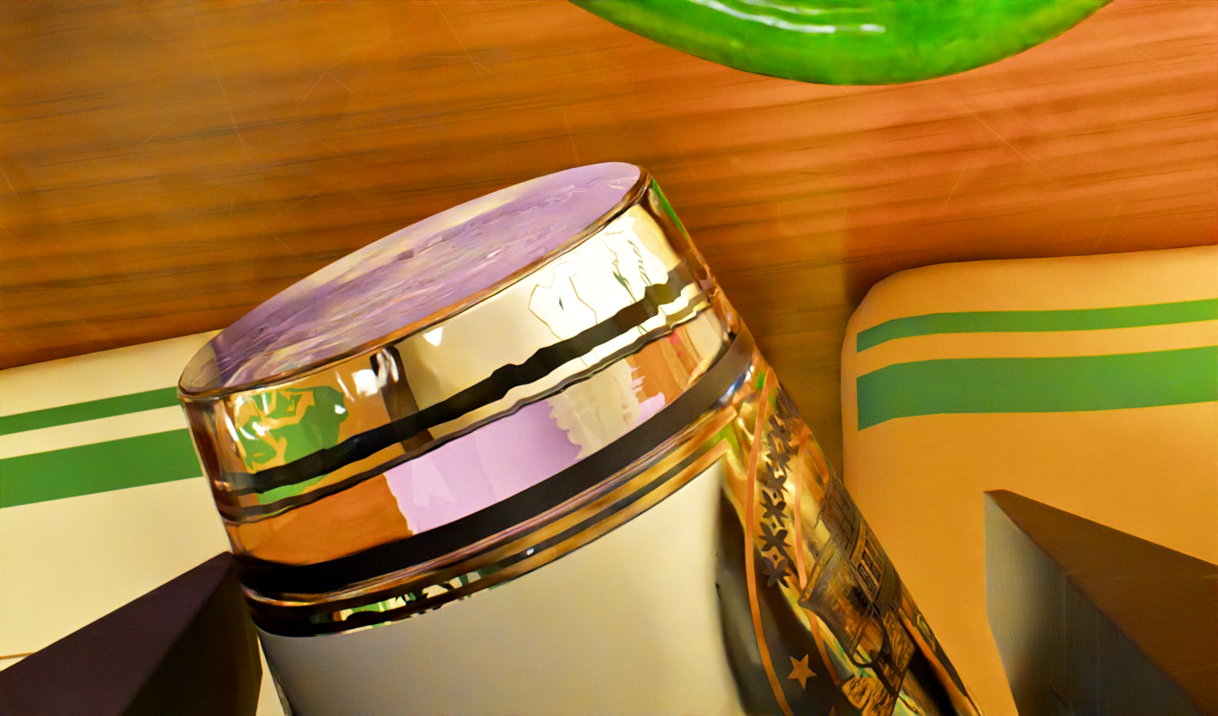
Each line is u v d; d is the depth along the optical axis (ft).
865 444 1.595
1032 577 0.641
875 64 1.422
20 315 1.728
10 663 1.592
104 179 1.638
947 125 1.594
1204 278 1.634
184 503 1.639
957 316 1.634
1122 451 1.567
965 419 1.588
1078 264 1.660
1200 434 1.567
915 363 1.617
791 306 1.706
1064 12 1.416
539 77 1.573
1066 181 1.625
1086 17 1.429
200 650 0.617
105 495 1.661
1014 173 1.621
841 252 1.671
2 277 1.703
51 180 1.640
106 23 1.548
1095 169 1.618
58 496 1.671
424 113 1.594
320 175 1.632
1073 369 1.605
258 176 1.634
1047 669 0.635
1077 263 1.661
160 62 1.569
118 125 1.606
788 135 1.602
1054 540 0.638
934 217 1.648
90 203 1.653
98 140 1.615
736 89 1.577
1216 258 1.645
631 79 1.572
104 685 0.568
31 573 1.637
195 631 0.614
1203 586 0.596
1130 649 0.566
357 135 1.608
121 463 1.673
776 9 1.416
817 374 1.751
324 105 1.591
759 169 1.622
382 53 1.561
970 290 1.647
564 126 1.600
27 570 1.639
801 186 1.631
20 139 1.615
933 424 1.588
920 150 1.609
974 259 1.673
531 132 1.604
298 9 1.538
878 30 1.415
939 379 1.606
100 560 1.628
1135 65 1.559
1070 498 1.549
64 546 1.644
